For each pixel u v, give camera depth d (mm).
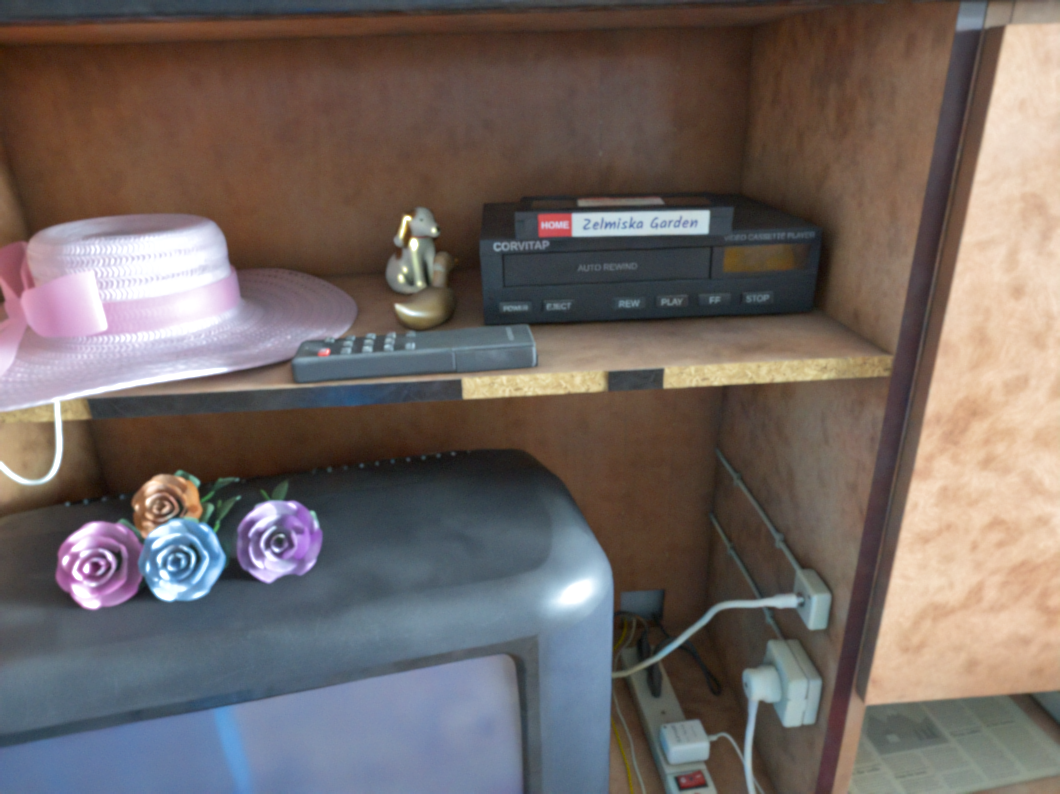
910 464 589
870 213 592
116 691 485
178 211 849
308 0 414
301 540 575
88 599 541
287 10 415
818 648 733
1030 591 645
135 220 703
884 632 652
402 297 780
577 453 1013
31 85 788
